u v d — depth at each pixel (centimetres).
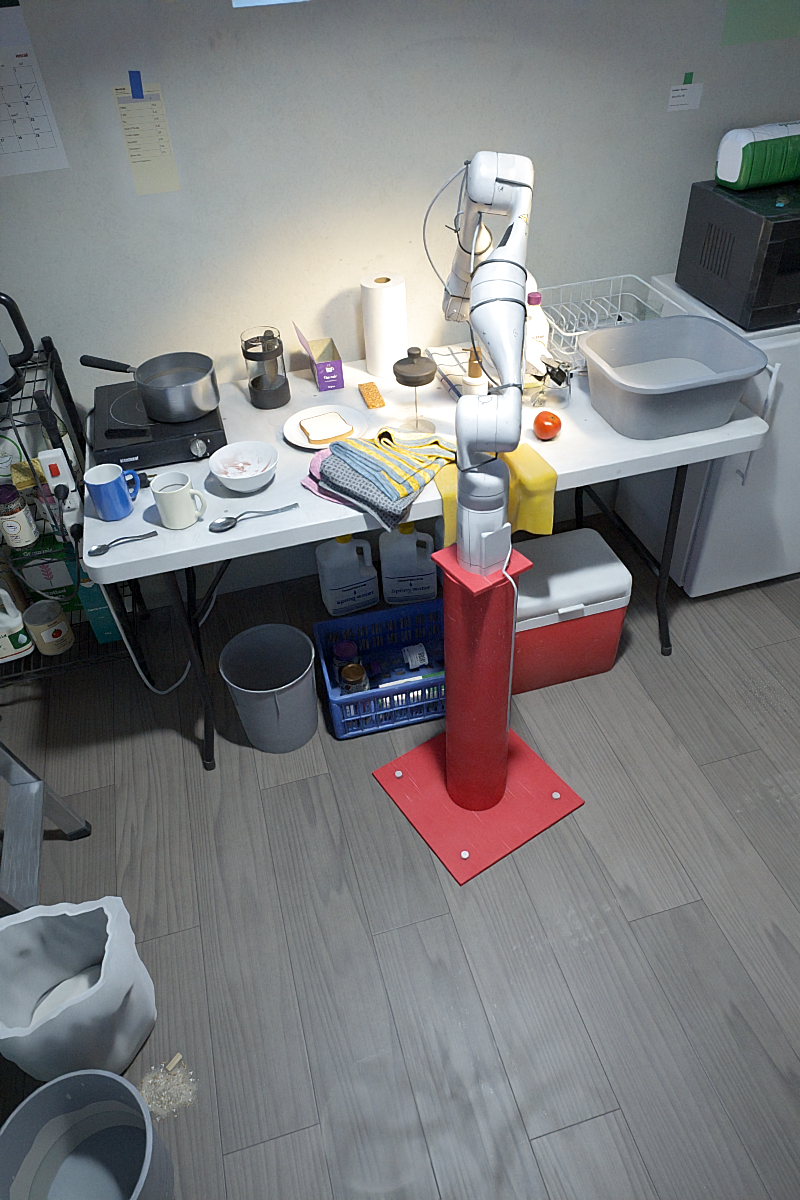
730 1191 137.6
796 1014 158.1
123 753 214.7
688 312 212.1
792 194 190.3
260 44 170.8
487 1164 142.2
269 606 256.0
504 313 129.4
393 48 177.8
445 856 186.0
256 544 161.7
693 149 210.5
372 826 194.3
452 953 170.4
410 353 173.2
